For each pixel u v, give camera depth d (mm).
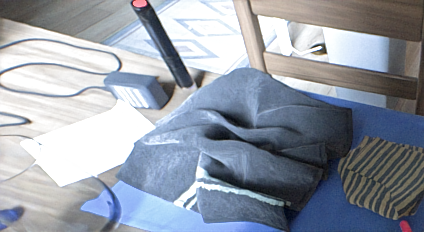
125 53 666
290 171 458
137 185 479
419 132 557
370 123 569
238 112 549
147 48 2024
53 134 543
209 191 435
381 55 1397
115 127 555
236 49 2049
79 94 597
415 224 456
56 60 645
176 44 2056
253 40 732
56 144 531
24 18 2139
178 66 564
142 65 648
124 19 2191
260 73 557
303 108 535
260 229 450
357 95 1582
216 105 537
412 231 449
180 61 563
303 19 685
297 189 478
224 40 2097
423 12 624
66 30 2096
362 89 750
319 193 484
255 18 717
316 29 2199
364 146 527
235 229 450
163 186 476
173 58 553
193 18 2222
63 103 583
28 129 548
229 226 452
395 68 1586
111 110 577
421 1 612
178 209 467
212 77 634
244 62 1978
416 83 712
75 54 658
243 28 719
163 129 494
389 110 583
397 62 1593
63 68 634
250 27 715
